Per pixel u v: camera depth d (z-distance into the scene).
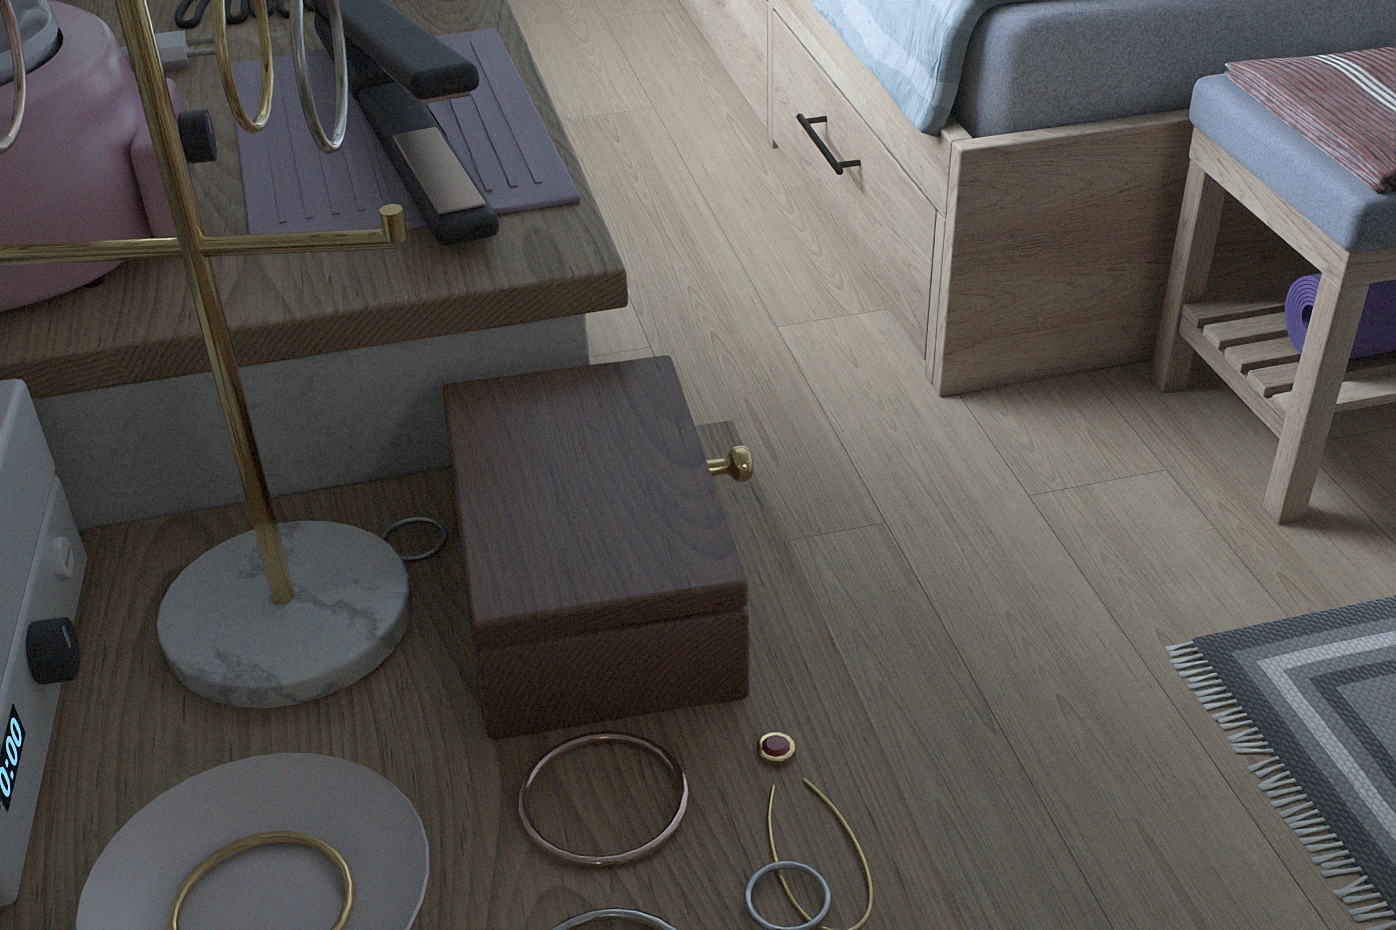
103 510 0.745
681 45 3.153
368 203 0.779
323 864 0.573
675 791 0.602
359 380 0.738
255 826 0.586
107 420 0.717
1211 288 2.138
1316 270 2.168
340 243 0.568
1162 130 1.961
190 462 0.741
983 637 1.751
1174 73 1.956
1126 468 1.994
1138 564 1.845
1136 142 1.962
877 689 1.690
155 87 0.528
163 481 0.744
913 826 0.586
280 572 0.663
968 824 1.539
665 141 2.797
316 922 0.553
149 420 0.722
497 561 0.615
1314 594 1.795
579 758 0.617
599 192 2.644
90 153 0.691
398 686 0.652
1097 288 2.087
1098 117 1.967
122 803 0.604
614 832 0.587
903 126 2.084
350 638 0.655
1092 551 1.865
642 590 0.599
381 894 0.557
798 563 0.709
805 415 2.105
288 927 0.551
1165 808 1.549
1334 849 1.504
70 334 0.693
